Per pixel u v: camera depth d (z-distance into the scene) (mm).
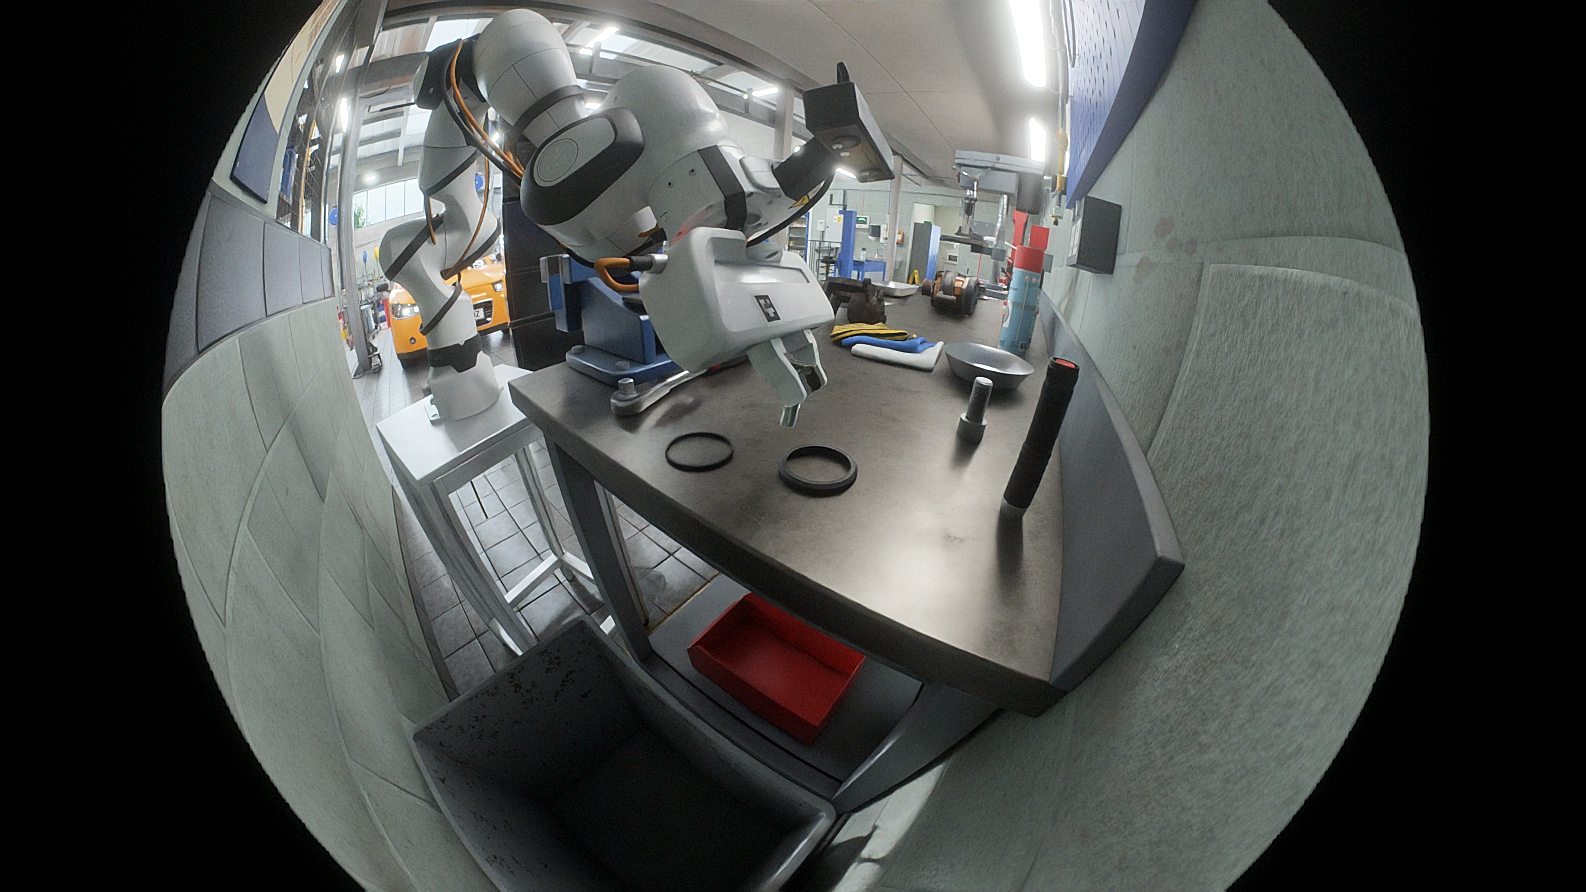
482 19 2300
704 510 265
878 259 7161
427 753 239
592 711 594
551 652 498
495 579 1076
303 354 396
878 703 740
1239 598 50
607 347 512
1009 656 162
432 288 431
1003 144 2908
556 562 1069
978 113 2300
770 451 342
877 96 2386
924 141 3469
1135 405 202
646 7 1178
